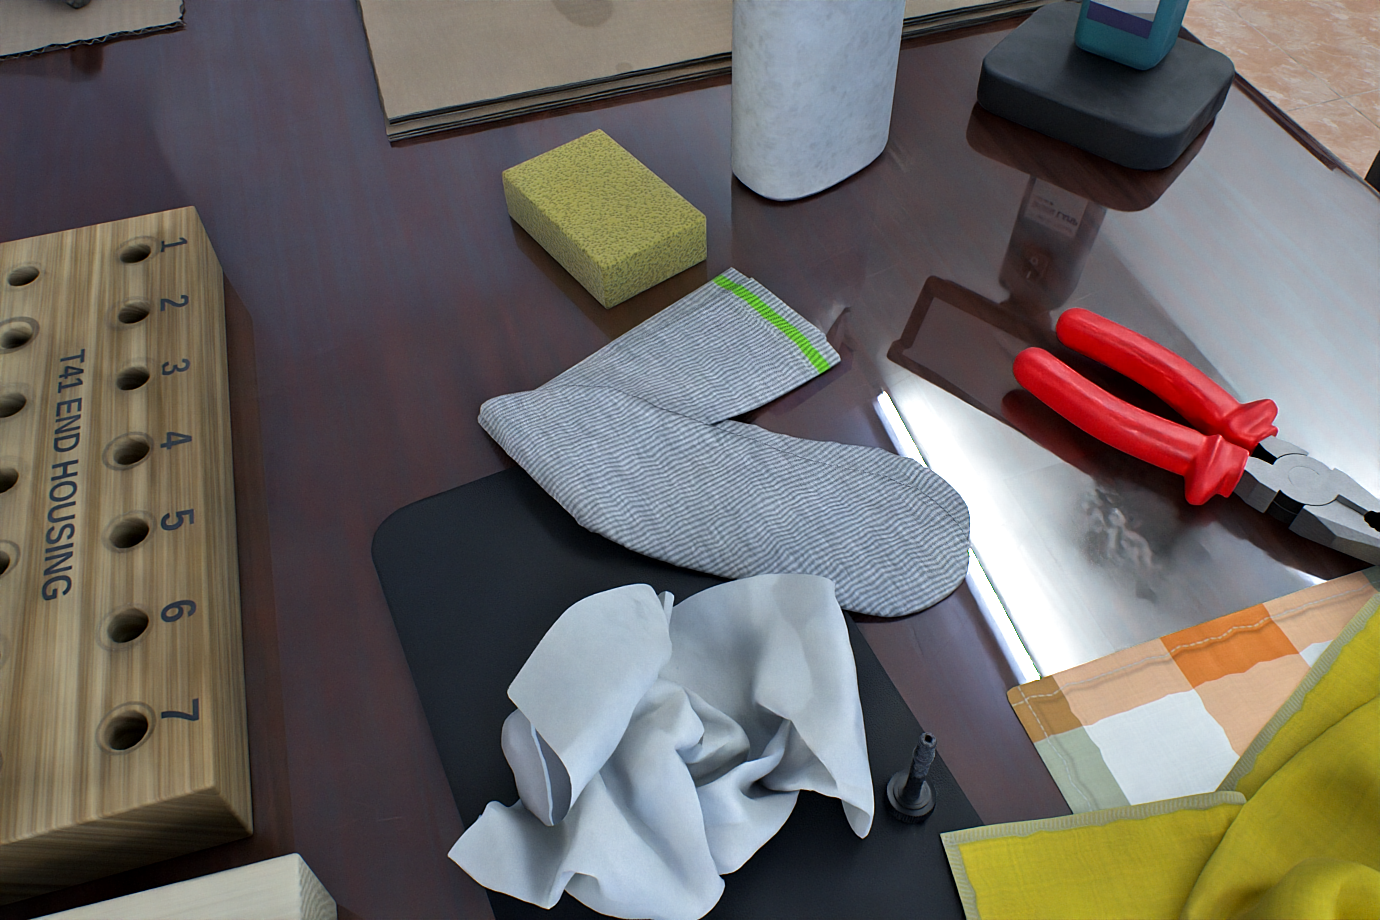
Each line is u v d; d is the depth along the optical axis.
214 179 0.637
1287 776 0.392
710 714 0.390
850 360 0.535
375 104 0.680
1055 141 0.641
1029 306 0.556
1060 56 0.645
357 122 0.669
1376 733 0.391
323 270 0.585
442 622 0.445
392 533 0.473
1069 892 0.375
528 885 0.358
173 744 0.373
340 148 0.652
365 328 0.557
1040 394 0.503
